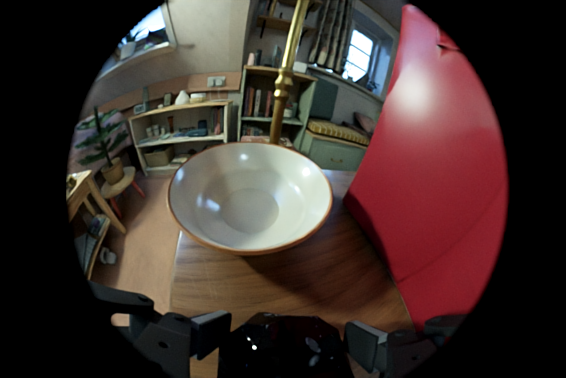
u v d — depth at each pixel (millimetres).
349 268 108
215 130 833
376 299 80
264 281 90
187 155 976
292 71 224
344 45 665
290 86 248
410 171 83
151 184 739
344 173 262
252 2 242
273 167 172
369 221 132
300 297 83
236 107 1015
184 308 53
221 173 151
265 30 583
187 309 53
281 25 522
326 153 1000
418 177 76
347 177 251
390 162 102
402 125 82
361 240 137
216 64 633
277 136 328
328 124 1005
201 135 794
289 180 164
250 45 661
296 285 91
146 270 323
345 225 152
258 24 506
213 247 55
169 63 435
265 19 438
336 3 329
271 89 976
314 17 519
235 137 1199
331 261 113
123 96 398
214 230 98
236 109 1027
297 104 1026
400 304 71
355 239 137
